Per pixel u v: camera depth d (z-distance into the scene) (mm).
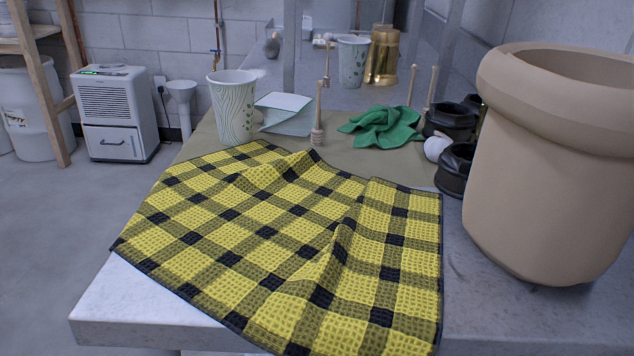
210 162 613
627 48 557
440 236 481
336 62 1189
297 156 594
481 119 640
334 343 356
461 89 1012
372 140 680
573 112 311
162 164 2455
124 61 2471
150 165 2438
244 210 509
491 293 408
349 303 384
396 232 484
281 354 353
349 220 481
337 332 358
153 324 361
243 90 619
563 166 347
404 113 763
